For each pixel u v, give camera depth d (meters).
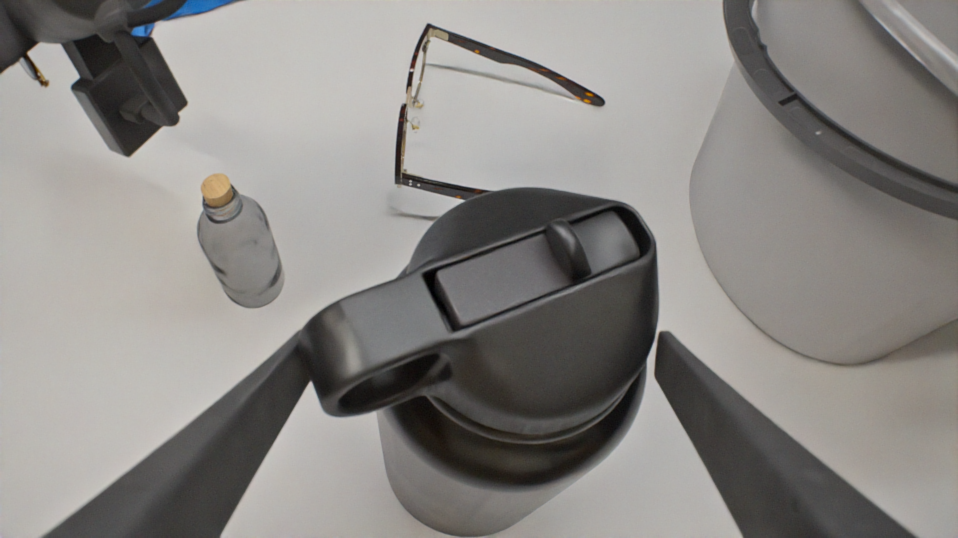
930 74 0.190
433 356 0.151
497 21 0.518
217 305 0.368
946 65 0.176
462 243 0.154
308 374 0.148
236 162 0.422
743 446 0.101
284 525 0.309
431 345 0.138
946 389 0.379
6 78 0.452
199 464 0.094
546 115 0.467
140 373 0.341
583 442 0.176
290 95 0.457
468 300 0.144
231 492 0.106
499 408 0.148
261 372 0.132
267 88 0.459
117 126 0.252
